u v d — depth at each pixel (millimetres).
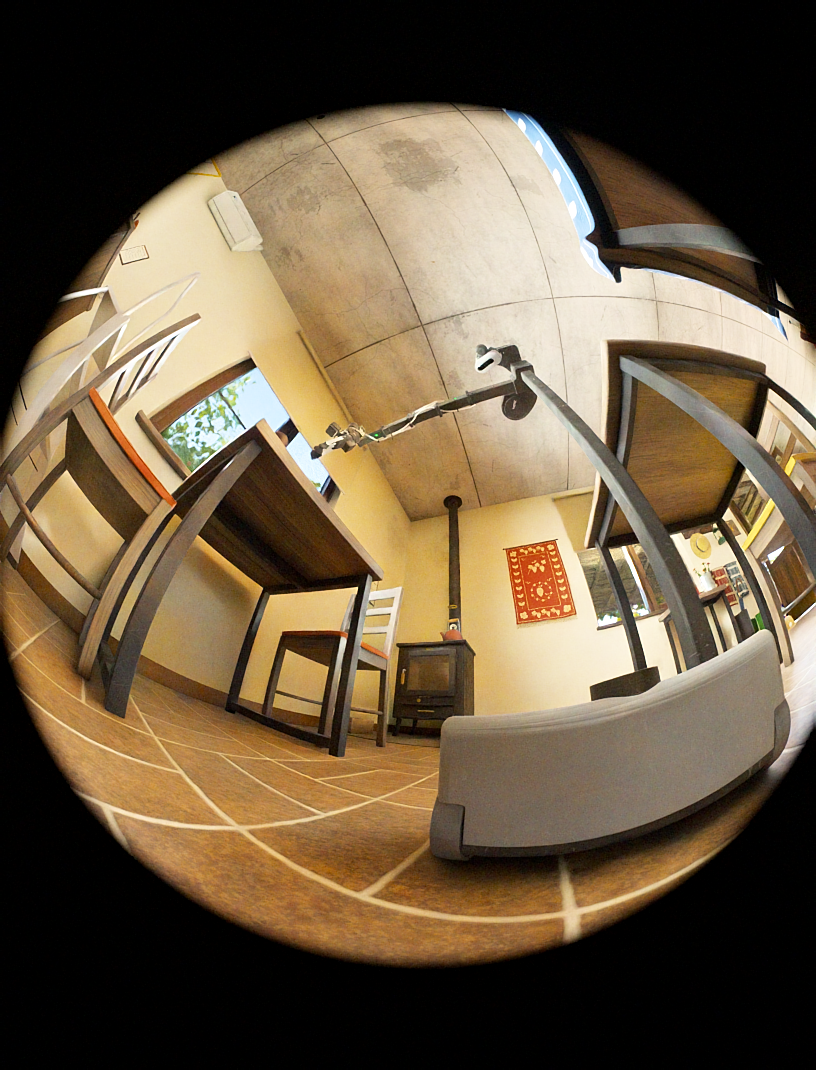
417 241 1212
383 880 69
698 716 86
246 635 1002
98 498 312
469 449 2859
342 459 2286
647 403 434
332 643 926
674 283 842
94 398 169
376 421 2645
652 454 537
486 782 135
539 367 2039
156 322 473
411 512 3703
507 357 917
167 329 308
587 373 1979
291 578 985
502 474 3091
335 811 196
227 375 1182
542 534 2903
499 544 3042
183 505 690
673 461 535
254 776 228
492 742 156
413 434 2755
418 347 2014
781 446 1340
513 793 121
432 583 3024
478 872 81
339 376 2240
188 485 664
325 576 1043
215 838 51
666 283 898
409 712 1644
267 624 1232
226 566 1061
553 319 1642
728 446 171
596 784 99
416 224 1073
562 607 2265
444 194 801
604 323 1531
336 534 822
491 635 2376
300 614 1498
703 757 60
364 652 1041
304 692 1332
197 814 68
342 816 185
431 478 3219
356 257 1314
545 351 1903
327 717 721
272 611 1291
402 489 3383
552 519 2983
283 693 936
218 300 878
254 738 484
